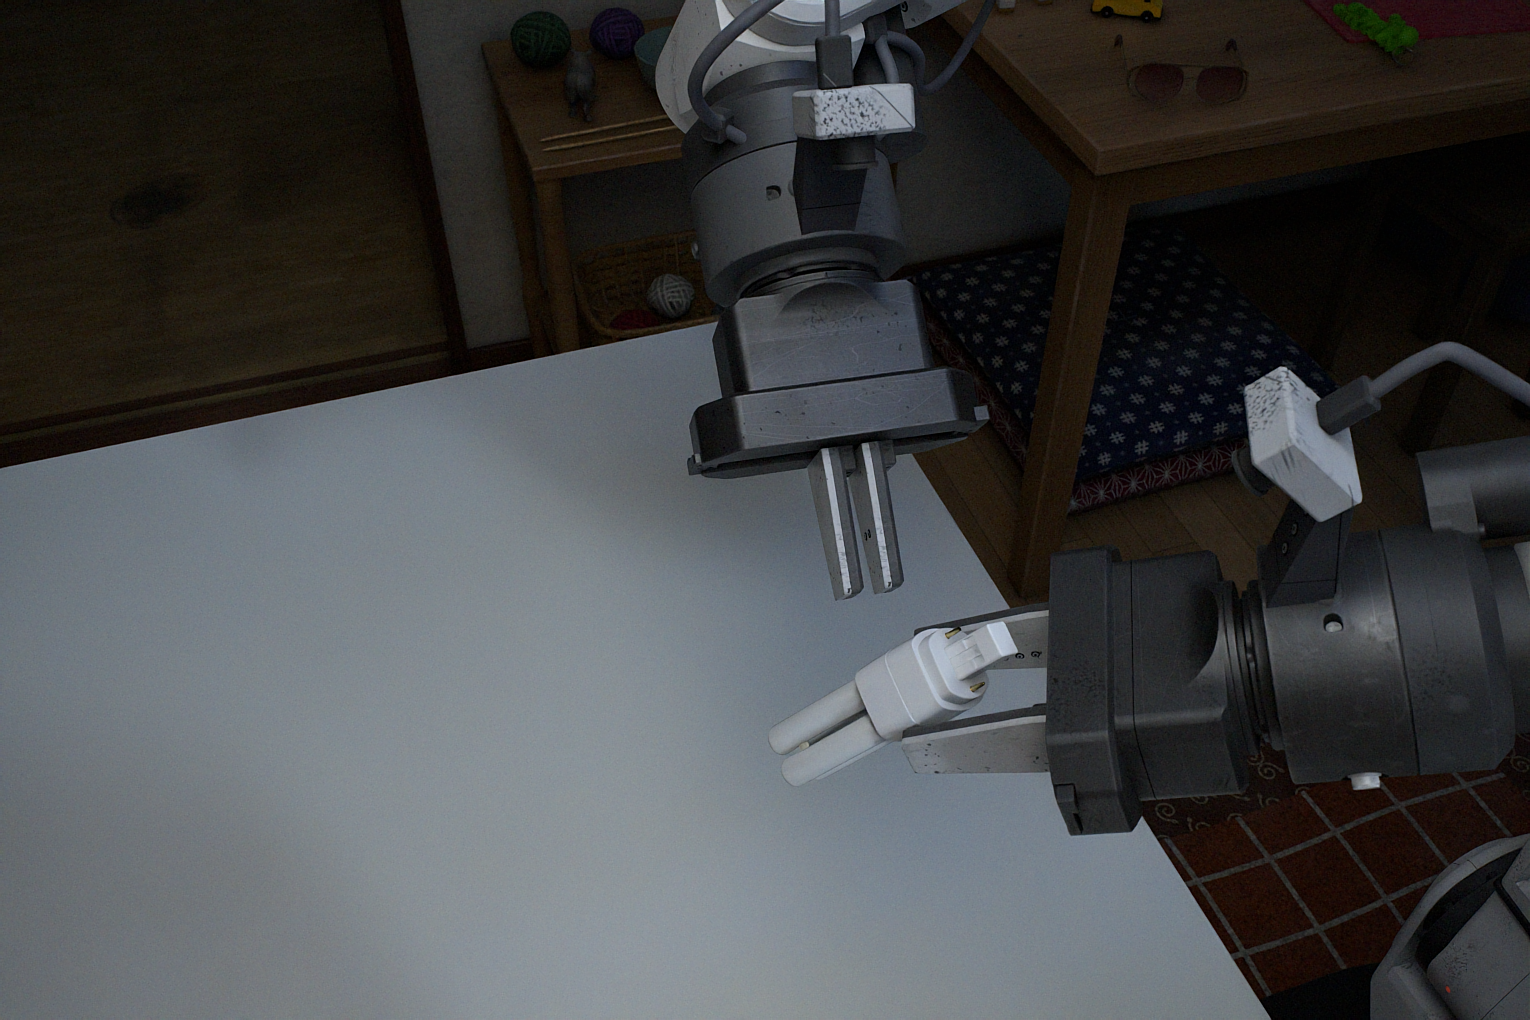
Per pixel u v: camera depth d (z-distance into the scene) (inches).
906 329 22.47
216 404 92.42
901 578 22.27
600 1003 30.83
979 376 90.96
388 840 33.85
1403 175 81.98
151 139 118.33
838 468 22.20
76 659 37.99
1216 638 19.30
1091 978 31.28
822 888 32.92
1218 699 18.85
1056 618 20.77
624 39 75.29
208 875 33.14
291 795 34.79
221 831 34.03
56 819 34.26
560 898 32.71
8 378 94.58
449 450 44.30
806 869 33.29
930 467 88.22
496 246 88.10
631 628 38.85
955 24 68.94
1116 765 19.02
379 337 98.05
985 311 90.67
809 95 18.96
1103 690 19.54
